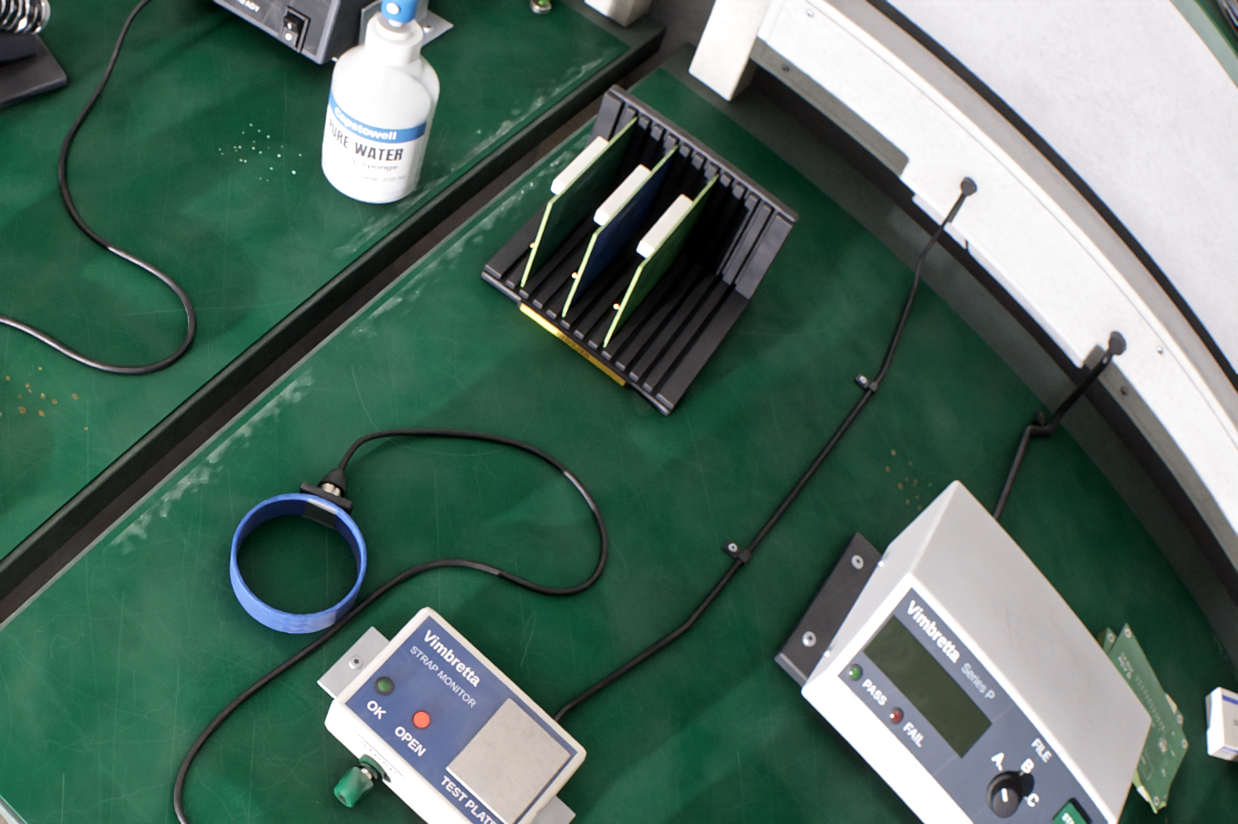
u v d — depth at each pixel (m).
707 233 0.656
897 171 0.658
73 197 0.692
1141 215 0.536
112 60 0.723
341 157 0.666
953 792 0.510
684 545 0.610
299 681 0.579
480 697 0.541
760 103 0.757
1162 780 0.540
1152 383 0.557
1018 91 0.573
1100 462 0.649
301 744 0.568
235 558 0.581
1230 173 0.416
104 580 0.598
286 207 0.691
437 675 0.545
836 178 0.731
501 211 0.695
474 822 0.519
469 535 0.610
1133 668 0.570
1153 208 0.520
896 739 0.524
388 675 0.544
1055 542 0.619
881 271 0.696
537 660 0.585
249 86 0.732
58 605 0.592
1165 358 0.532
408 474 0.623
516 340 0.657
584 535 0.611
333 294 0.678
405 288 0.669
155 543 0.606
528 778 0.525
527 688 0.579
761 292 0.680
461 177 0.707
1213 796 0.548
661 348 0.646
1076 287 0.577
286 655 0.584
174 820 0.553
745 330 0.668
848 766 0.563
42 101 0.725
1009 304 0.713
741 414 0.644
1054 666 0.484
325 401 0.638
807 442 0.638
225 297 0.664
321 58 0.717
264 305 0.662
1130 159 0.514
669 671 0.583
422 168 0.707
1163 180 0.494
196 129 0.715
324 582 0.599
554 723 0.538
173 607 0.593
